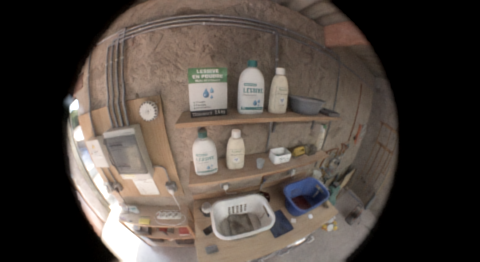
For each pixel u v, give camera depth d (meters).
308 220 0.806
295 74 0.784
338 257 0.702
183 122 0.522
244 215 0.916
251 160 0.908
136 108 0.603
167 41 0.507
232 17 0.507
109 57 0.401
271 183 1.216
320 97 0.926
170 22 0.437
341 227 1.195
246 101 0.622
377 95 1.128
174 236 0.997
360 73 0.941
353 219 1.216
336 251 0.830
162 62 0.558
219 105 0.595
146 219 0.824
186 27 0.497
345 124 1.228
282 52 0.692
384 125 1.061
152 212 0.933
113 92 0.505
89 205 0.782
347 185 1.930
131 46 0.440
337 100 1.015
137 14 0.329
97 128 0.542
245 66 0.690
